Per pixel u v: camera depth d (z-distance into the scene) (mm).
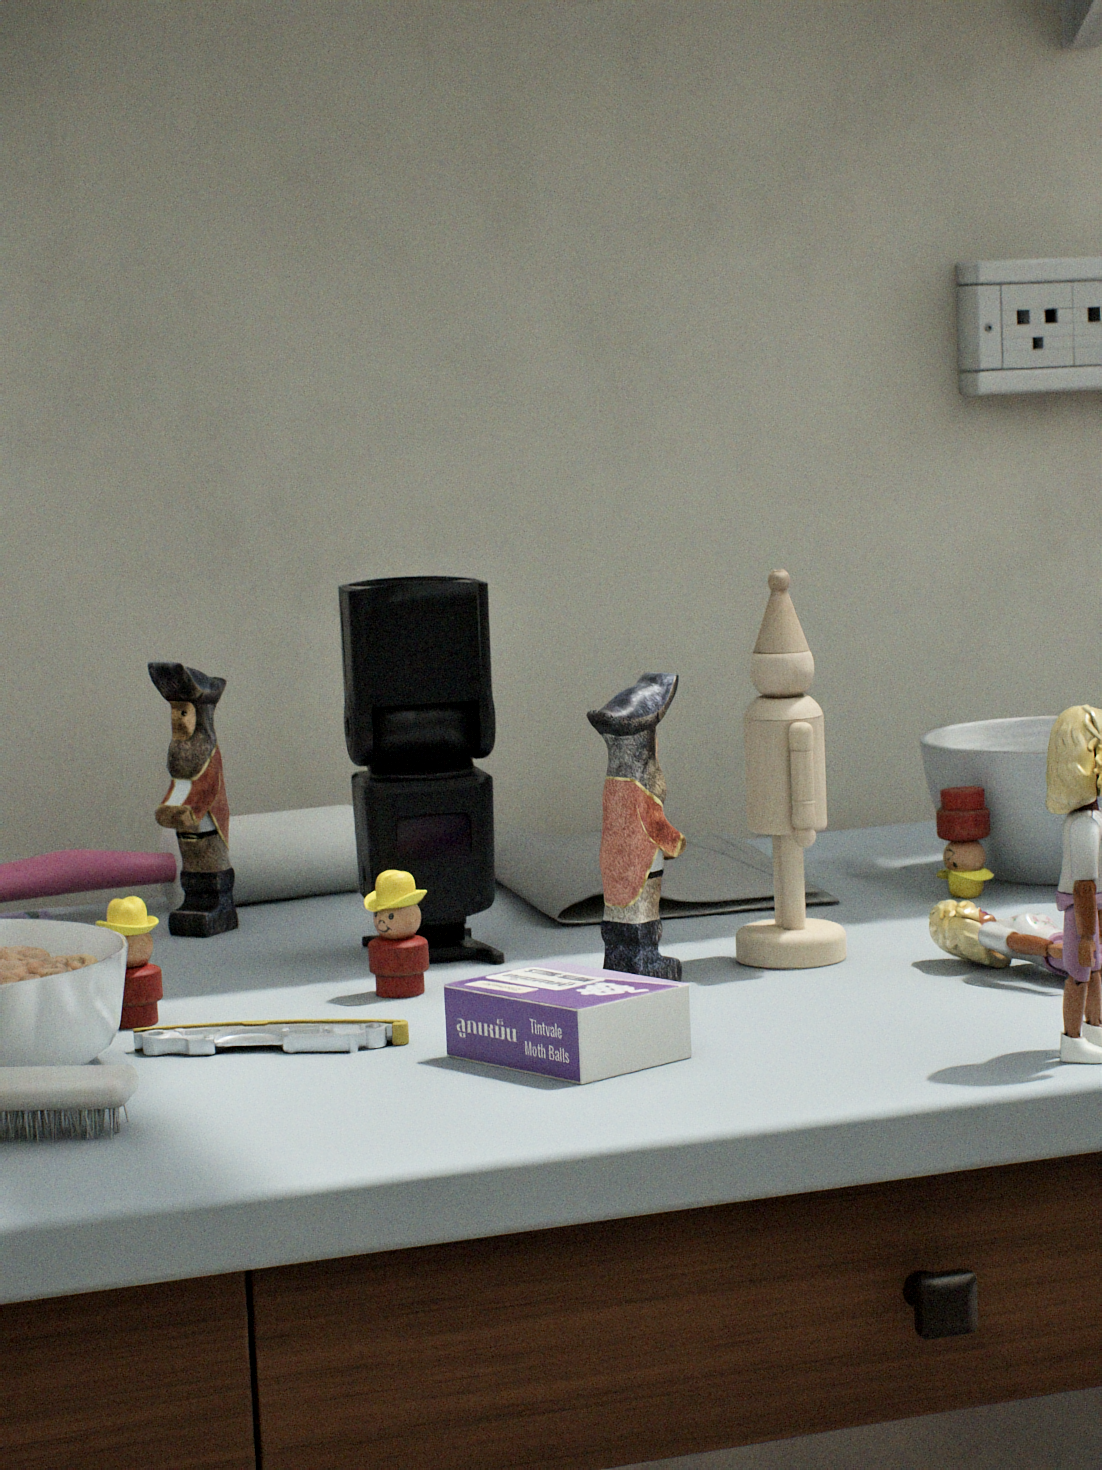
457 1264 1177
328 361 1759
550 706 1822
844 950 1474
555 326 1801
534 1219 1149
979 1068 1251
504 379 1794
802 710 1456
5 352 1699
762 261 1839
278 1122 1211
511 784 1818
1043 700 1928
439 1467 1183
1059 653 1928
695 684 1851
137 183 1714
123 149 1709
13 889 1636
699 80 1815
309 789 1779
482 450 1793
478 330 1786
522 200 1787
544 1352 1193
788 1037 1320
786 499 1859
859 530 1876
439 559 1791
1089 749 1236
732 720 1861
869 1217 1233
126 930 1384
